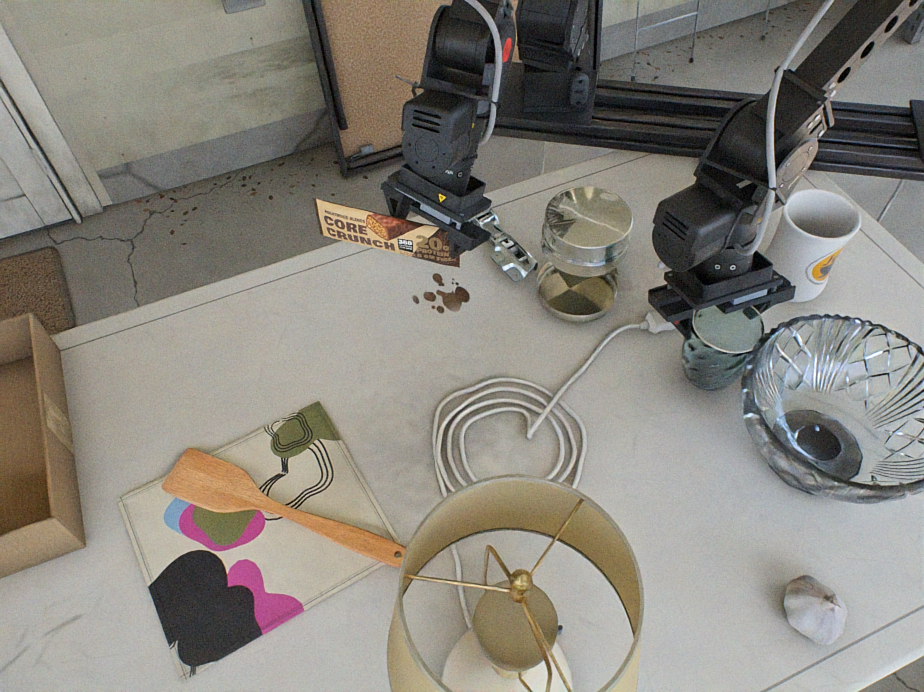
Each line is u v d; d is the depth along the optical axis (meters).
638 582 0.481
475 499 0.552
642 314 0.999
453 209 0.858
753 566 0.805
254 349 0.973
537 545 0.820
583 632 0.768
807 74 0.707
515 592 0.478
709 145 0.743
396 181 0.878
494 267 1.049
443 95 0.783
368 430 0.903
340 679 0.745
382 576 0.802
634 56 2.429
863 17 0.693
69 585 0.802
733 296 0.826
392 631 0.532
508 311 1.005
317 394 0.933
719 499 0.849
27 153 1.933
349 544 0.811
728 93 1.198
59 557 0.819
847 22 0.699
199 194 2.203
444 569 0.806
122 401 0.930
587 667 0.749
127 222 2.140
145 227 2.129
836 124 1.171
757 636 0.765
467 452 0.885
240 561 0.810
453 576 0.801
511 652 0.517
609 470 0.870
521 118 1.160
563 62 1.104
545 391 0.926
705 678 0.742
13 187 1.995
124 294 1.990
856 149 1.119
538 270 1.045
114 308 1.963
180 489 0.852
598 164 1.168
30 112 1.882
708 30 2.644
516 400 0.919
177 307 1.014
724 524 0.832
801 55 2.554
